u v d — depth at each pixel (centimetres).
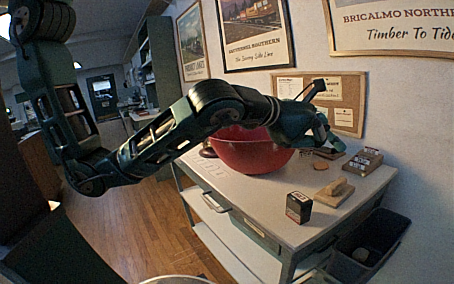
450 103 35.1
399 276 55.2
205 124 25.9
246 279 83.4
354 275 34.9
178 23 160.5
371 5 41.1
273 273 56.7
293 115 29.9
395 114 51.3
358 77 57.1
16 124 150.4
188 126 25.5
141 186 214.5
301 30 68.3
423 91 41.1
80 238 19.8
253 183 55.7
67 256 16.7
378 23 42.8
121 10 215.9
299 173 58.4
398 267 56.2
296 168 61.7
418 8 30.0
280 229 36.9
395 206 57.6
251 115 27.6
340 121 69.4
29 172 15.8
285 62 81.8
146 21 168.7
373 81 53.9
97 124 689.4
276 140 33.9
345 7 48.4
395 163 55.4
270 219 40.3
